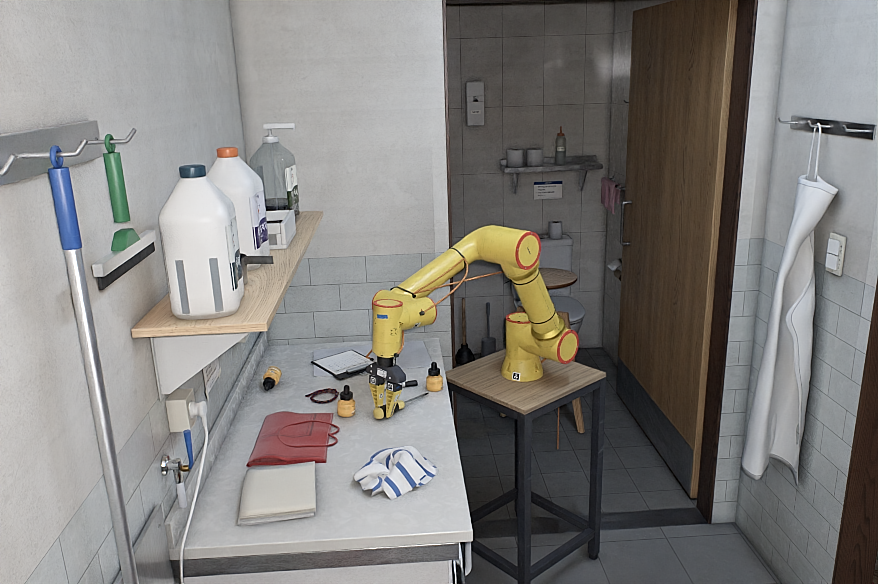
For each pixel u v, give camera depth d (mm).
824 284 2282
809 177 2337
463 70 4342
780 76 2483
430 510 1592
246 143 2450
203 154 1920
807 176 2268
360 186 2514
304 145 2463
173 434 1568
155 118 1549
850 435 2184
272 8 2333
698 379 3005
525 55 4338
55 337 1060
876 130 2000
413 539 1516
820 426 2342
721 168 2739
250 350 2385
